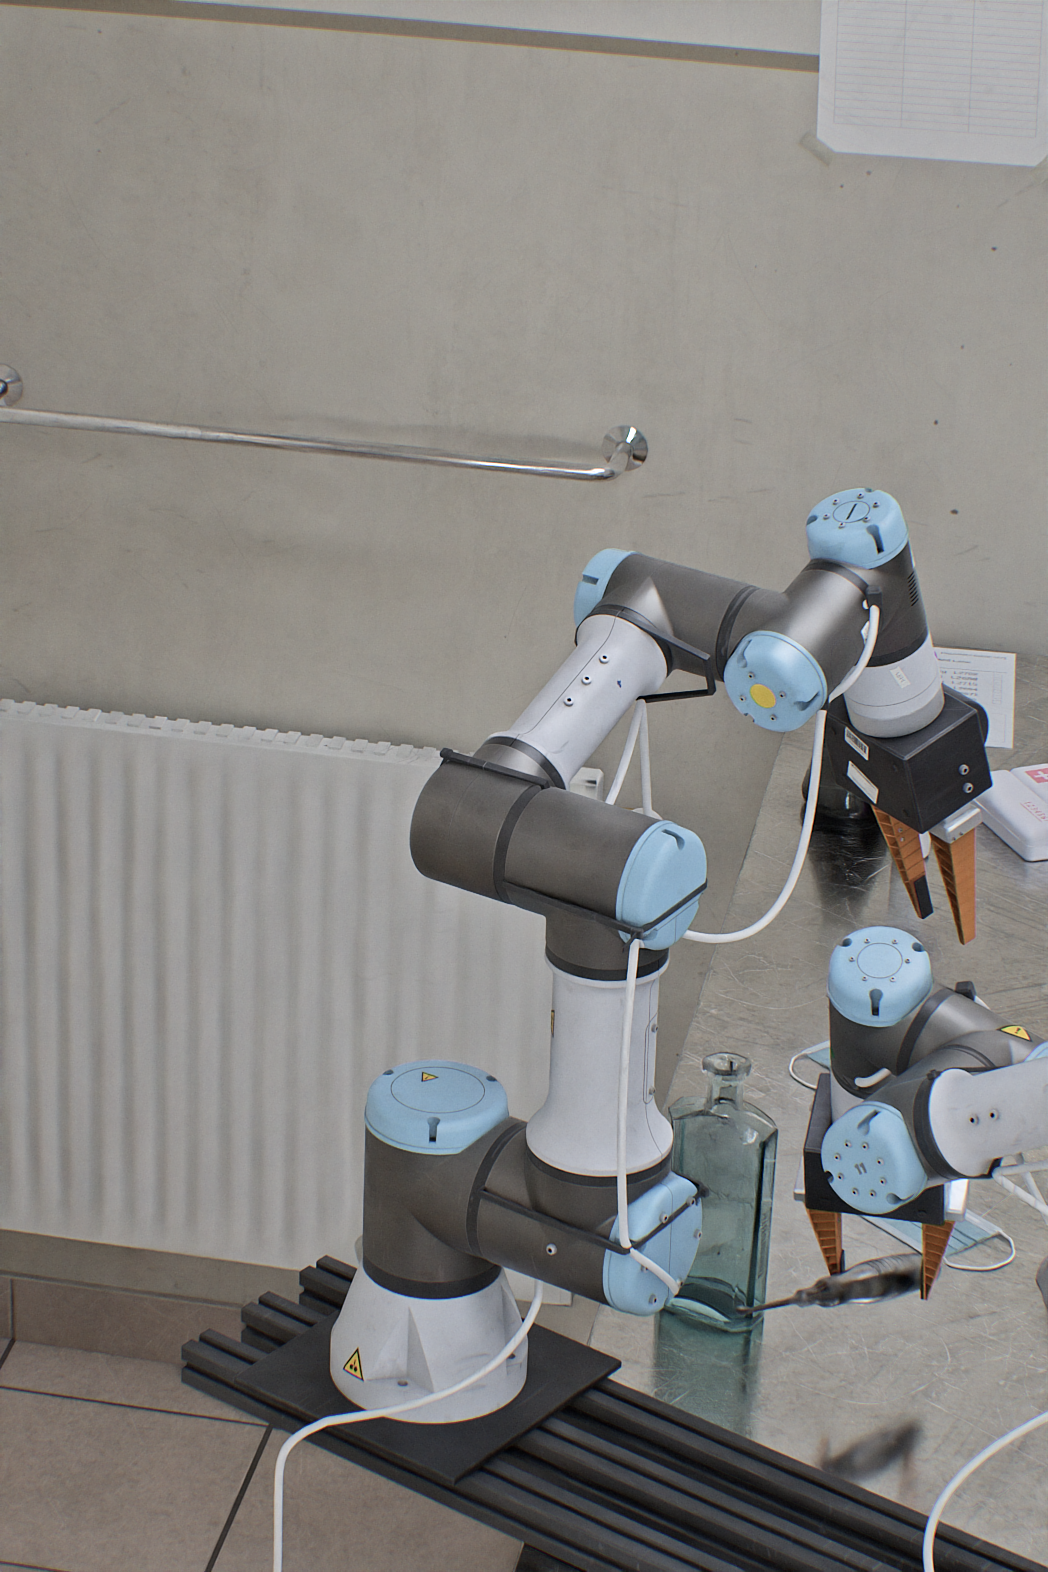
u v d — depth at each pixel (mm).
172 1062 4331
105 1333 4555
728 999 3398
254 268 4045
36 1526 4278
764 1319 2979
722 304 3973
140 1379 4525
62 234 4067
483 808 2617
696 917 4234
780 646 2684
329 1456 4411
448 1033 4269
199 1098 4341
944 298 3930
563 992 2626
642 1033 2634
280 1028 4302
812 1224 2849
